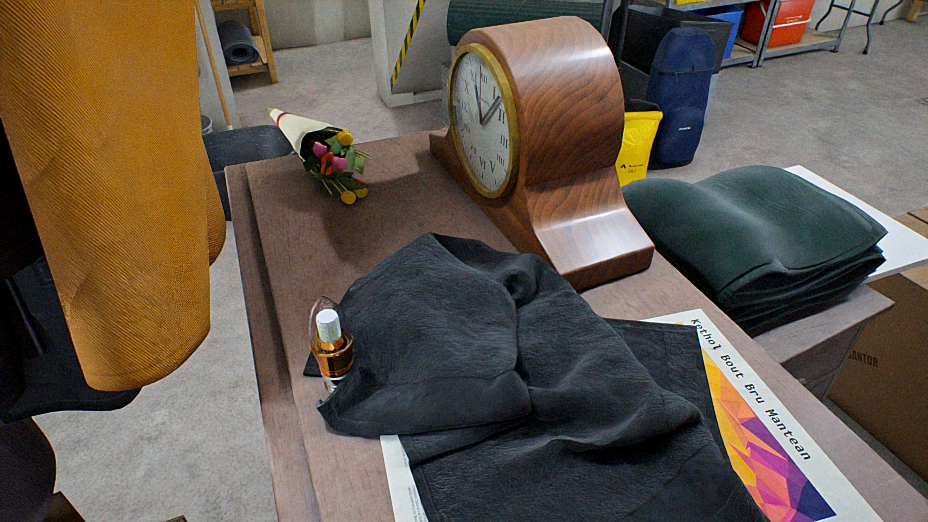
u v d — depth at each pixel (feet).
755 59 14.172
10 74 1.113
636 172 9.383
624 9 9.002
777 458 1.546
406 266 1.912
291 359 1.832
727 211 3.100
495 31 2.054
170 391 6.586
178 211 1.536
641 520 1.403
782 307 3.235
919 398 5.507
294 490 1.527
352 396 1.670
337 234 2.356
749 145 11.142
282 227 2.397
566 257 2.036
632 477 1.491
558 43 2.029
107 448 6.011
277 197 2.578
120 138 1.316
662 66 9.380
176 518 3.149
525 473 1.475
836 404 6.371
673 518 1.406
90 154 1.232
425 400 1.580
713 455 1.465
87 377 1.417
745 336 1.898
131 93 1.368
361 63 14.726
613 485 1.474
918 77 13.773
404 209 2.497
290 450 1.621
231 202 2.625
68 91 1.172
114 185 1.296
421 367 1.627
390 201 2.547
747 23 14.687
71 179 1.216
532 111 1.947
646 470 1.505
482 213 2.469
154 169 1.444
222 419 6.284
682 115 9.700
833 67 14.313
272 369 1.852
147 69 1.420
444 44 10.861
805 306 3.250
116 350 1.385
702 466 1.454
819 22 15.887
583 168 2.146
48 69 1.136
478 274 1.917
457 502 1.438
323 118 12.200
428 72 11.860
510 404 1.523
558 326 1.819
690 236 3.042
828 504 1.445
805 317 3.303
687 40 9.179
